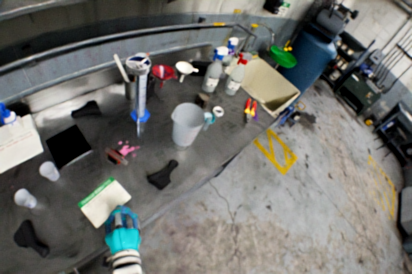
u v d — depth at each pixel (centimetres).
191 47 104.0
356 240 163.8
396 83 283.6
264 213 160.6
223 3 90.8
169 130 77.4
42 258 38.7
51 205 48.2
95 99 76.5
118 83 85.7
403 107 284.1
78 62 65.4
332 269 138.7
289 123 249.0
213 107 92.6
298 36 174.4
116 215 37.7
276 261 135.8
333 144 253.5
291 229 156.7
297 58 179.4
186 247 128.5
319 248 150.2
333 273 136.2
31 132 55.9
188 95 93.0
